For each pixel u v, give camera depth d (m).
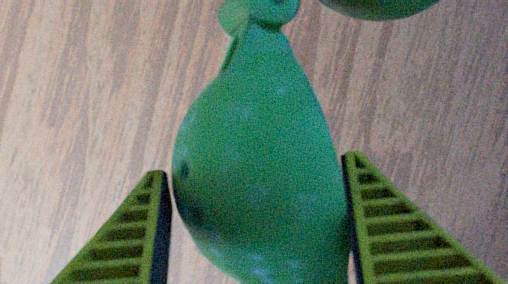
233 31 0.332
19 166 0.546
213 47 0.536
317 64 0.536
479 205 0.545
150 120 0.542
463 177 0.543
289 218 0.290
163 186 0.312
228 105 0.298
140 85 0.539
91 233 0.551
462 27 0.532
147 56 0.537
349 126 0.540
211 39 0.535
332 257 0.297
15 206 0.549
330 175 0.289
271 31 0.309
